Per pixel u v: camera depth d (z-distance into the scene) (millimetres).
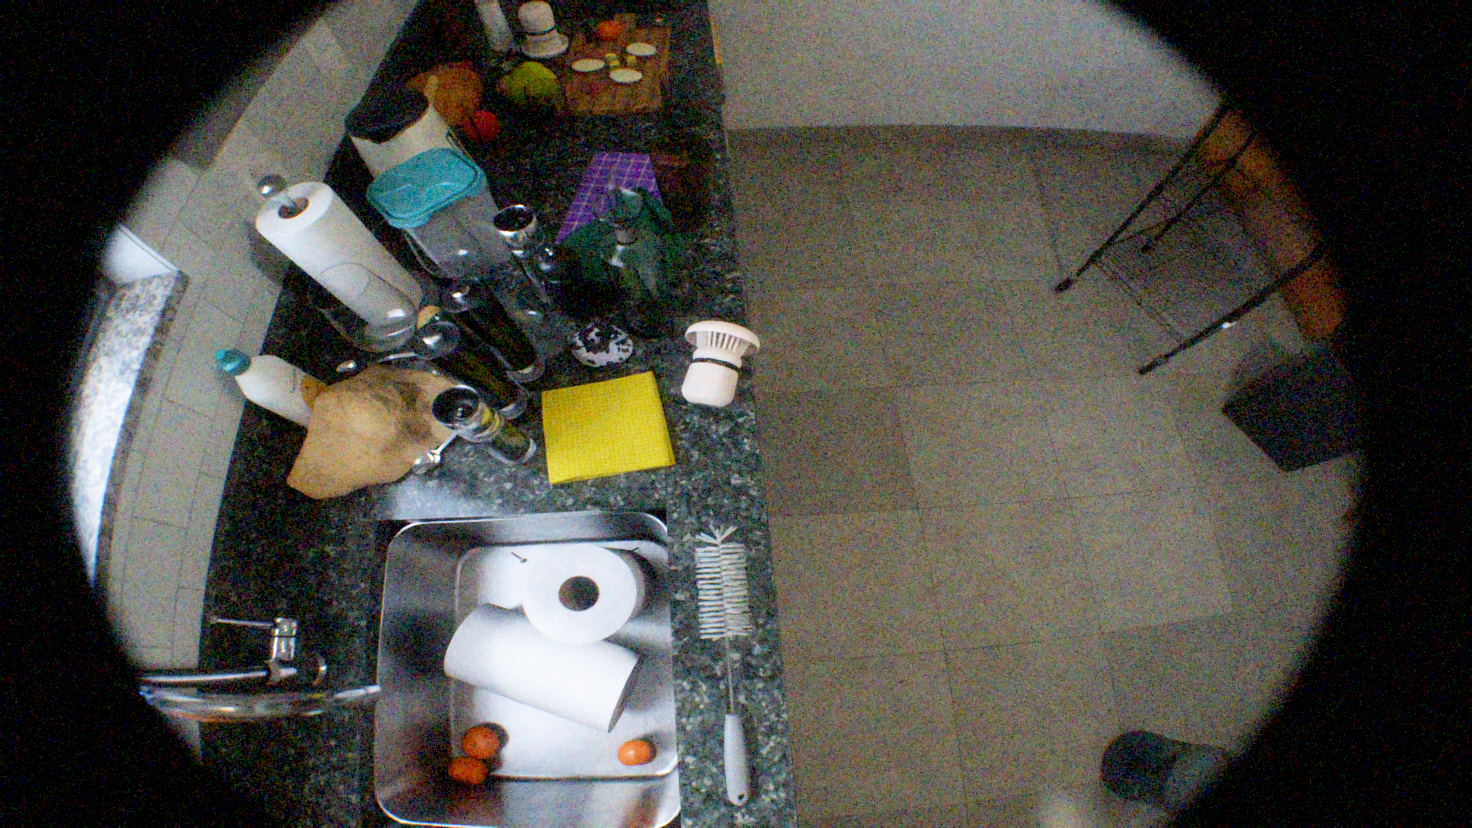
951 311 1826
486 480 690
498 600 823
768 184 2072
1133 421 1655
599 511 680
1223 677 1343
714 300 787
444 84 895
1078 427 1653
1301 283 1686
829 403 1705
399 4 942
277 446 667
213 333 583
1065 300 1837
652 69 984
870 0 1551
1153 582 1461
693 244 828
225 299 601
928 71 1826
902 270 1897
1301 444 1447
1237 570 1460
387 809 566
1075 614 1438
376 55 895
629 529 796
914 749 1323
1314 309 1646
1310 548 1469
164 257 505
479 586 831
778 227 1985
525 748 739
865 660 1414
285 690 591
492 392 612
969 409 1685
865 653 1421
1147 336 1776
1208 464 1592
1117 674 1370
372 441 660
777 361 1767
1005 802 1259
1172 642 1393
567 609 595
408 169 675
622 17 1070
